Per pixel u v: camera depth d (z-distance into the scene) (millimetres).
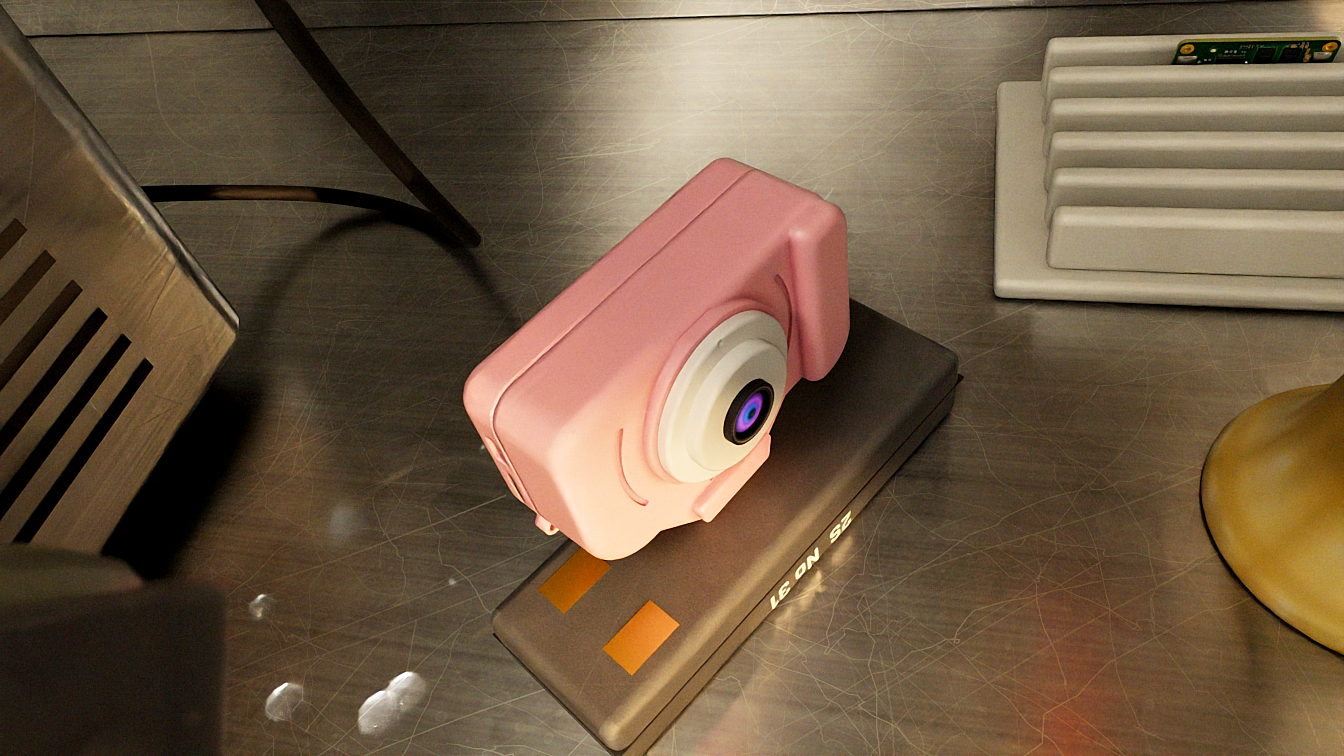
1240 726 213
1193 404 267
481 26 463
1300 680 217
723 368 193
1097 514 250
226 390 330
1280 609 225
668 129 387
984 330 295
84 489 263
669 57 420
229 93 459
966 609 239
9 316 239
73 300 256
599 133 392
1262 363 272
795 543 234
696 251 204
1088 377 278
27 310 243
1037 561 245
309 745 243
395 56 457
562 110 407
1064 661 228
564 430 179
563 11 449
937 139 357
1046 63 339
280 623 267
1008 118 346
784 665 237
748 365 196
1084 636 231
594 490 191
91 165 259
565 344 192
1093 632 231
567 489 186
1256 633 225
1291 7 375
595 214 360
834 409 254
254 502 296
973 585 243
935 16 409
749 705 232
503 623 229
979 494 260
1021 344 290
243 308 356
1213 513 241
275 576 278
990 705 224
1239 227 269
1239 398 266
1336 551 215
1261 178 277
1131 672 224
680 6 434
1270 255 274
